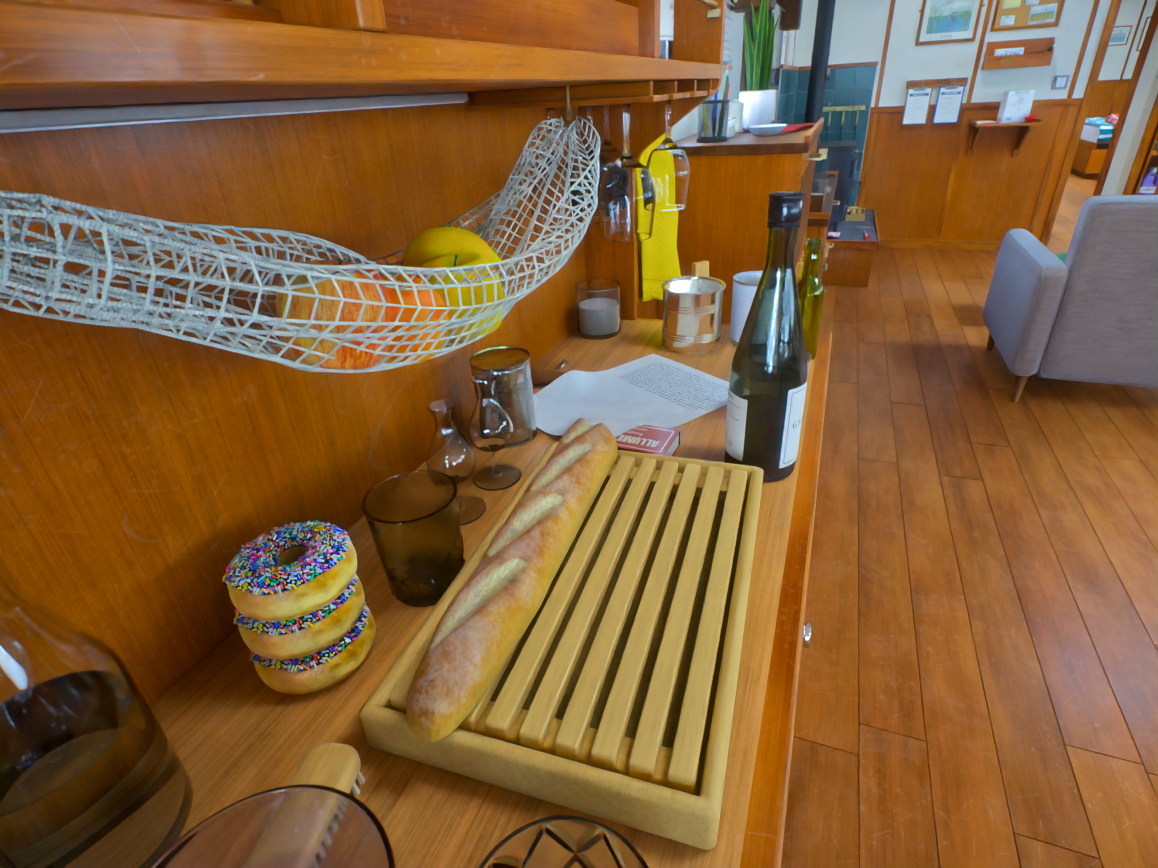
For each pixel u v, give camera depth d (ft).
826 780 4.201
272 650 1.464
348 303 1.189
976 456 7.621
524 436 2.595
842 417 8.675
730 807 1.256
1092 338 7.954
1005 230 15.933
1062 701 4.628
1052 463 7.401
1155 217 7.188
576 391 3.012
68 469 1.297
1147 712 4.514
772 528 2.033
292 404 1.834
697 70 2.680
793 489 2.221
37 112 1.078
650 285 4.543
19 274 0.859
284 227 1.724
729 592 1.738
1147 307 7.612
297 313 1.182
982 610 5.448
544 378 3.079
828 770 4.261
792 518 2.078
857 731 4.503
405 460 2.393
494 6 1.260
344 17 0.860
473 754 1.283
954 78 14.865
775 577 1.831
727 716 1.308
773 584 1.806
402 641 1.689
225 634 1.721
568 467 1.911
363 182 1.986
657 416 2.763
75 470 1.309
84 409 1.310
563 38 1.569
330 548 1.529
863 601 5.615
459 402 2.705
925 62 14.964
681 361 3.312
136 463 1.428
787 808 4.053
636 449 2.384
